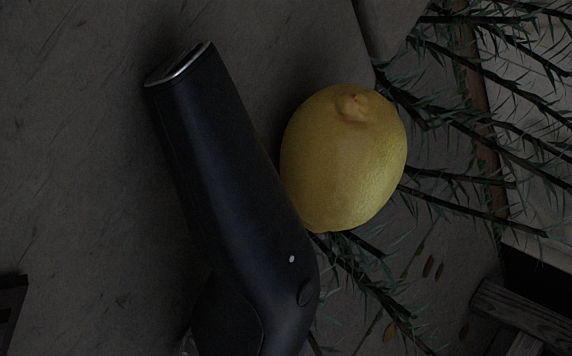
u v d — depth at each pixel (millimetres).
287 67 570
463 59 1026
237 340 534
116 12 454
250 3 524
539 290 3072
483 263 2927
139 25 468
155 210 526
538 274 2991
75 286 500
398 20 644
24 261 467
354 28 608
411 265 2552
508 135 1020
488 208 2809
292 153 568
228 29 518
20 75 425
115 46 461
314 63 589
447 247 2685
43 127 446
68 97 450
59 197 469
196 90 472
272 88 566
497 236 2921
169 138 483
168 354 583
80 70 450
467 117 910
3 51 414
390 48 650
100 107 468
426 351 960
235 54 530
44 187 459
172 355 587
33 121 440
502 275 3085
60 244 481
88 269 503
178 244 552
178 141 481
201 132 478
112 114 476
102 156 481
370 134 559
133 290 537
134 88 481
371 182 564
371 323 2498
